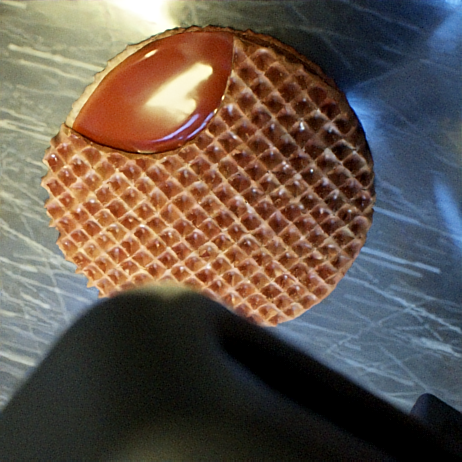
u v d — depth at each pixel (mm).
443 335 238
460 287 229
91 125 226
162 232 232
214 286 239
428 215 221
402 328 241
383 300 237
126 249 239
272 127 212
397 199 221
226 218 227
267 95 207
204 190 224
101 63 220
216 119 213
